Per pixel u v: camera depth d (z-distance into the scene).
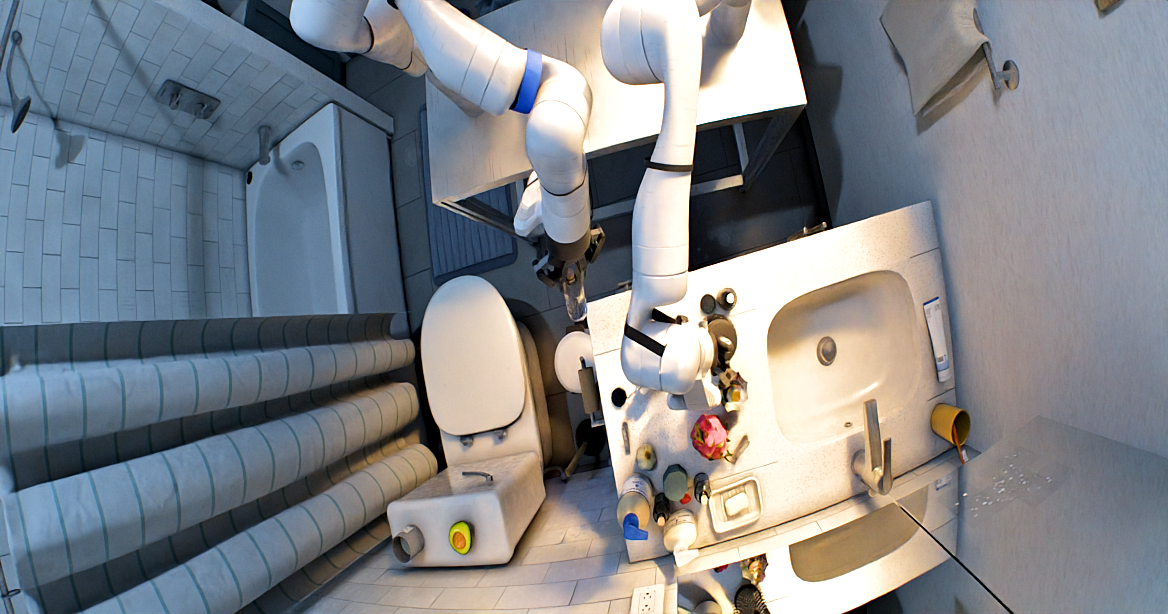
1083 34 0.256
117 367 0.488
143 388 0.532
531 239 1.808
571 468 1.464
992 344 0.663
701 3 0.524
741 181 1.614
